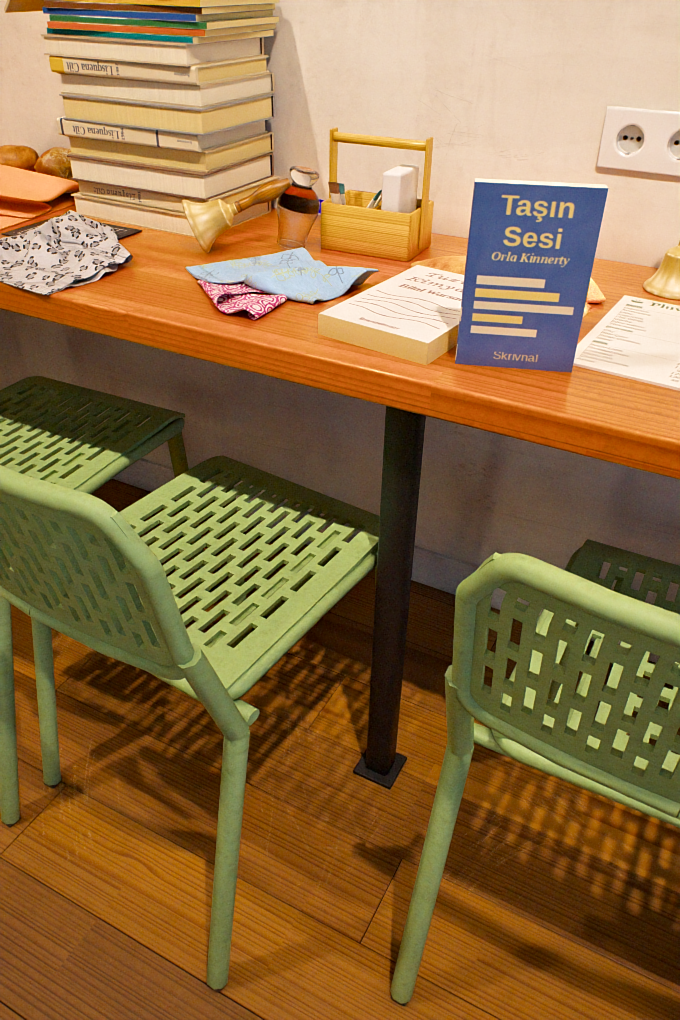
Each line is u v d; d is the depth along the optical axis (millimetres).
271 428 1733
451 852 1214
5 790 1202
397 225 1173
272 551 1103
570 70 1124
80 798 1282
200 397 1788
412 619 1645
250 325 980
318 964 1075
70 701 1450
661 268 1092
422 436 977
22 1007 1026
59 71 1249
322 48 1272
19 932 1105
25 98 1600
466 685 719
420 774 1330
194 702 1452
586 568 1075
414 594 1710
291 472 1771
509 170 1230
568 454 1426
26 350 1992
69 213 1226
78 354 1908
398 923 1123
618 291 1104
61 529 673
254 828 1243
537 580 568
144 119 1221
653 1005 1039
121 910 1132
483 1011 1030
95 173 1318
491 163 1238
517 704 690
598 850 1220
